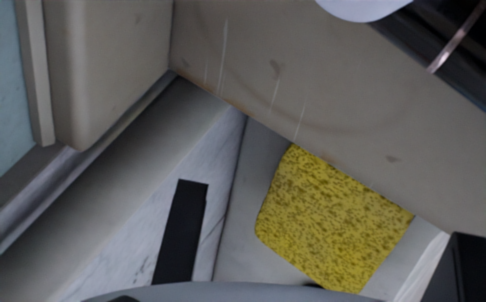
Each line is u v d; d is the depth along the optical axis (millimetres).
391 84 214
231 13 230
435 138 219
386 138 230
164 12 234
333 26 212
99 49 211
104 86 225
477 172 219
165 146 259
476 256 104
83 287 325
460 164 220
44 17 199
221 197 447
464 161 219
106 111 235
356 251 367
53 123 233
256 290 78
